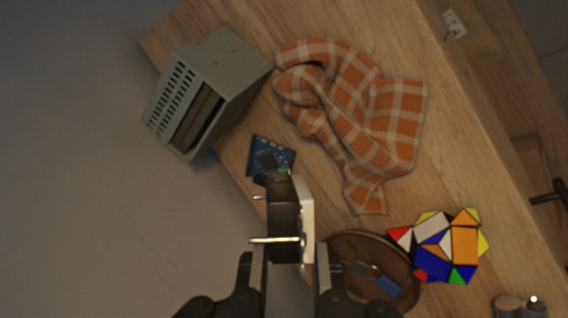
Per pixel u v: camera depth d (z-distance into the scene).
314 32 0.499
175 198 0.594
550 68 1.149
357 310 0.202
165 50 0.597
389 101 0.493
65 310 0.455
